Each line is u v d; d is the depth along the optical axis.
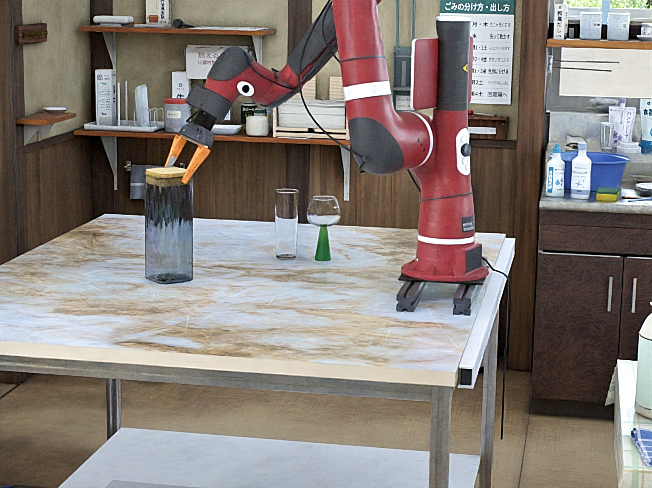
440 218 3.324
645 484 2.728
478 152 6.129
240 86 3.428
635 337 5.268
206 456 4.255
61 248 3.852
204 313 3.159
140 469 4.136
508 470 4.839
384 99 3.200
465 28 3.269
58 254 3.772
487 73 6.048
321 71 6.189
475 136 6.097
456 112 3.298
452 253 3.333
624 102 5.890
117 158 6.438
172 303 3.248
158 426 5.242
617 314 5.265
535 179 5.884
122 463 4.183
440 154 3.322
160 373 2.871
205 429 5.217
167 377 2.861
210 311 3.179
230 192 6.369
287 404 5.531
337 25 3.212
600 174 5.418
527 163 5.878
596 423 5.357
